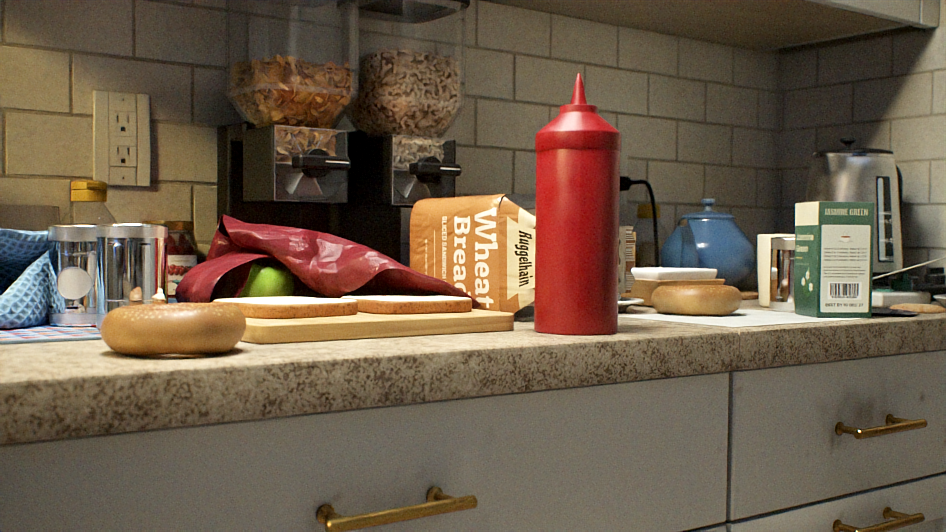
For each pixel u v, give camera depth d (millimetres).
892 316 1199
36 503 619
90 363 678
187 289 996
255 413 691
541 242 932
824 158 1608
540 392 851
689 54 1849
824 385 1078
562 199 914
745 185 1953
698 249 1523
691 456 963
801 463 1060
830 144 1906
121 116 1251
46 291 937
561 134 912
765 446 1024
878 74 1825
